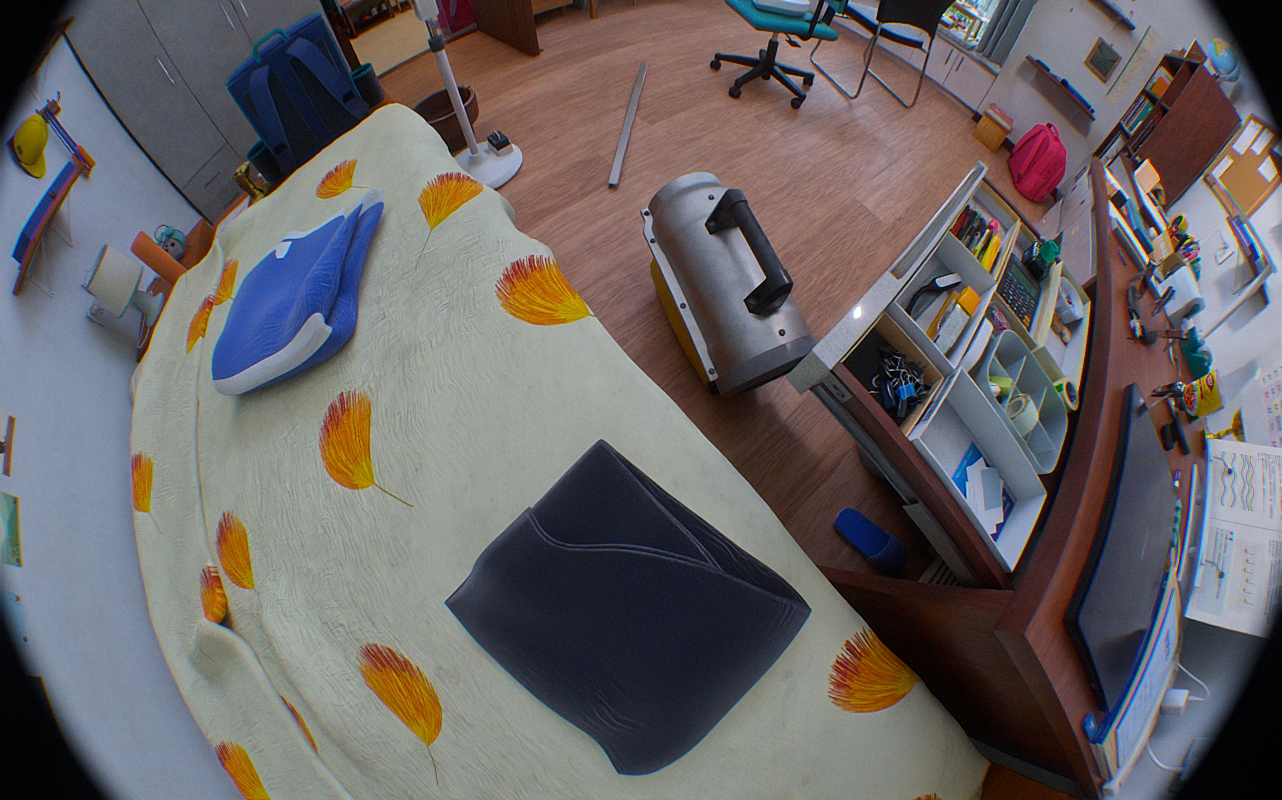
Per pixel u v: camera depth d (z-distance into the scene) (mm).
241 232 551
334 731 241
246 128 1038
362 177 593
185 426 390
